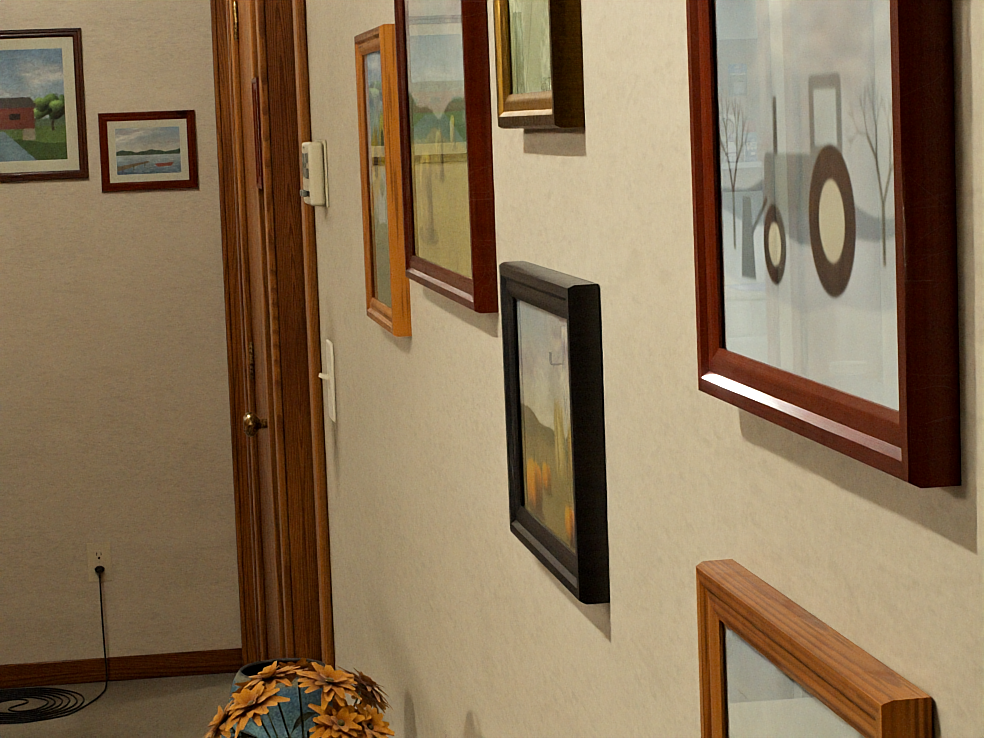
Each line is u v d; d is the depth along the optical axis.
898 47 0.783
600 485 1.409
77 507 6.472
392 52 2.308
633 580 1.346
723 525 1.131
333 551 3.440
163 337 6.463
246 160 5.246
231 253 6.430
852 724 0.889
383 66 2.309
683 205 1.177
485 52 1.761
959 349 0.795
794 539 1.010
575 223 1.462
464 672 2.087
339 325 3.141
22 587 6.470
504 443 1.790
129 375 6.458
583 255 1.442
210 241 6.457
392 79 2.311
